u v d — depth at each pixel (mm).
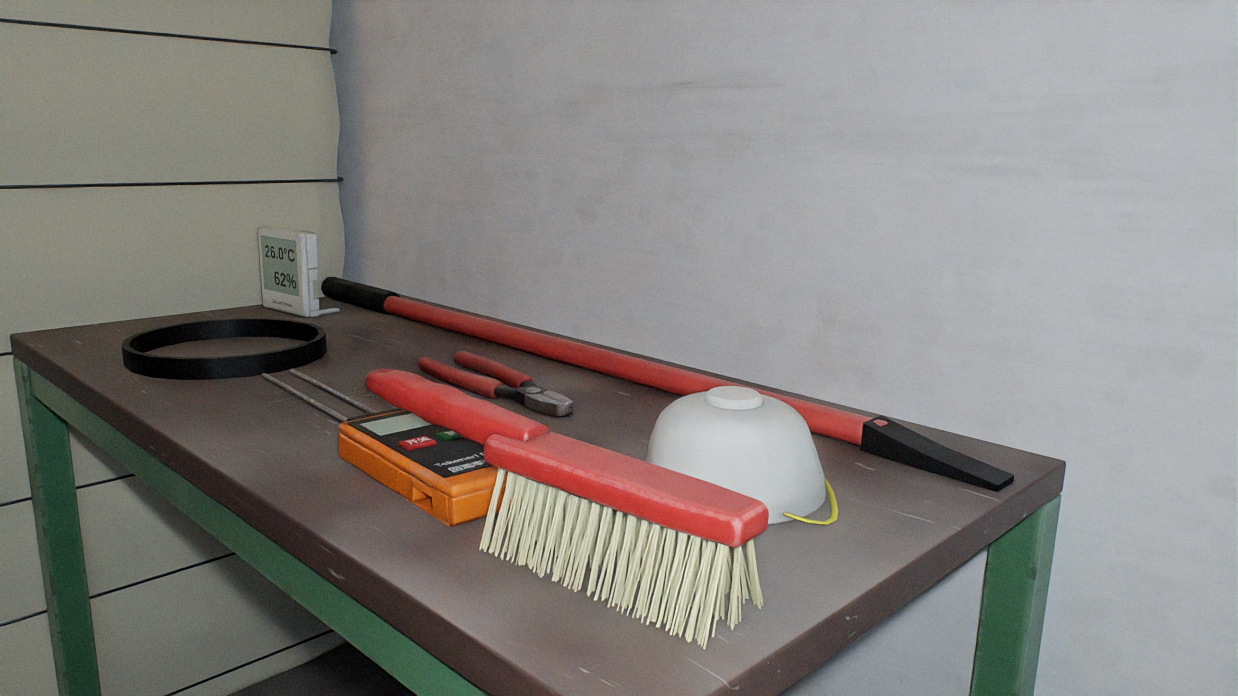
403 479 548
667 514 410
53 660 1072
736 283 840
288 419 698
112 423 741
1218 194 565
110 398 741
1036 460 647
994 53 647
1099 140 608
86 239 1019
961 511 554
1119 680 651
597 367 842
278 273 1085
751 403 555
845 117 737
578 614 425
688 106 848
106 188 1031
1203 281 578
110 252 1039
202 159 1096
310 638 1317
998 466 633
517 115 1022
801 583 460
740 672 383
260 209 1157
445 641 420
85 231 1018
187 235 1099
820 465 569
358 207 1295
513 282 1072
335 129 1219
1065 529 662
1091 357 632
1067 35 612
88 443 1059
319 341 880
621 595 428
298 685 1231
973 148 667
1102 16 595
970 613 724
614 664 386
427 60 1126
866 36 713
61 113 979
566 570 468
